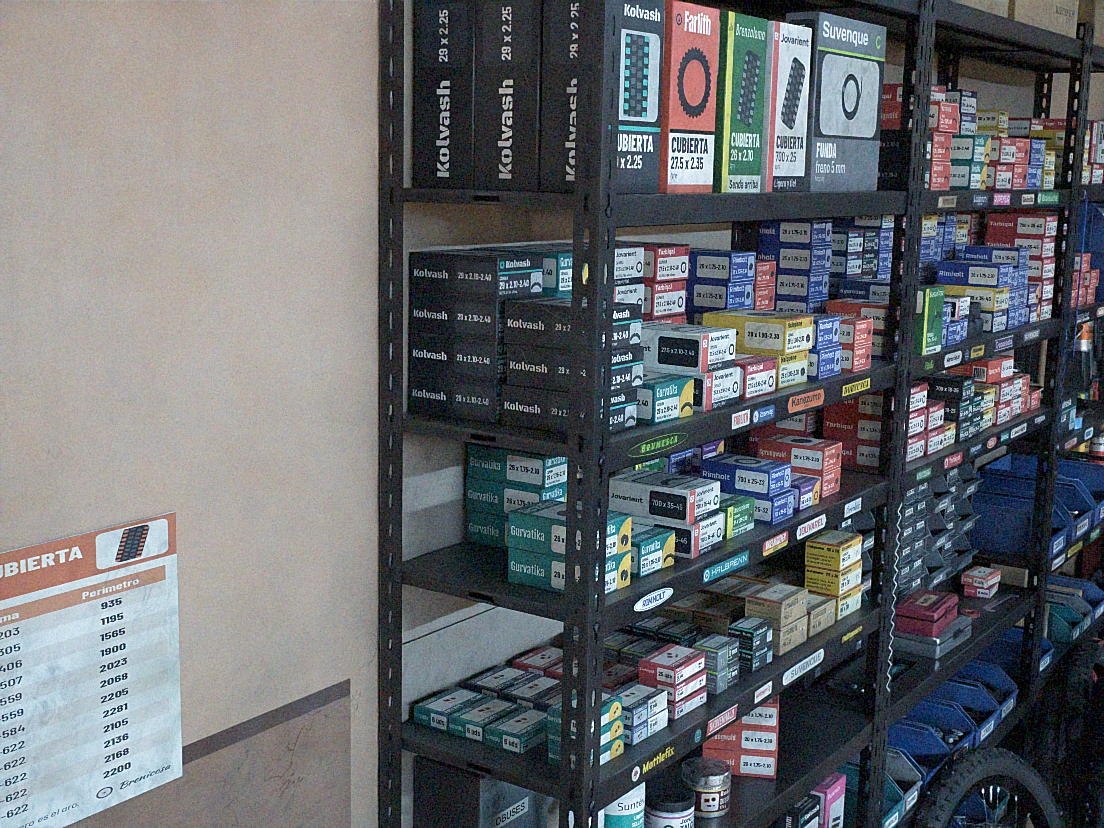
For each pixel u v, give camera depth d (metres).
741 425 1.909
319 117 1.638
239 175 1.548
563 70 1.621
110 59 1.394
